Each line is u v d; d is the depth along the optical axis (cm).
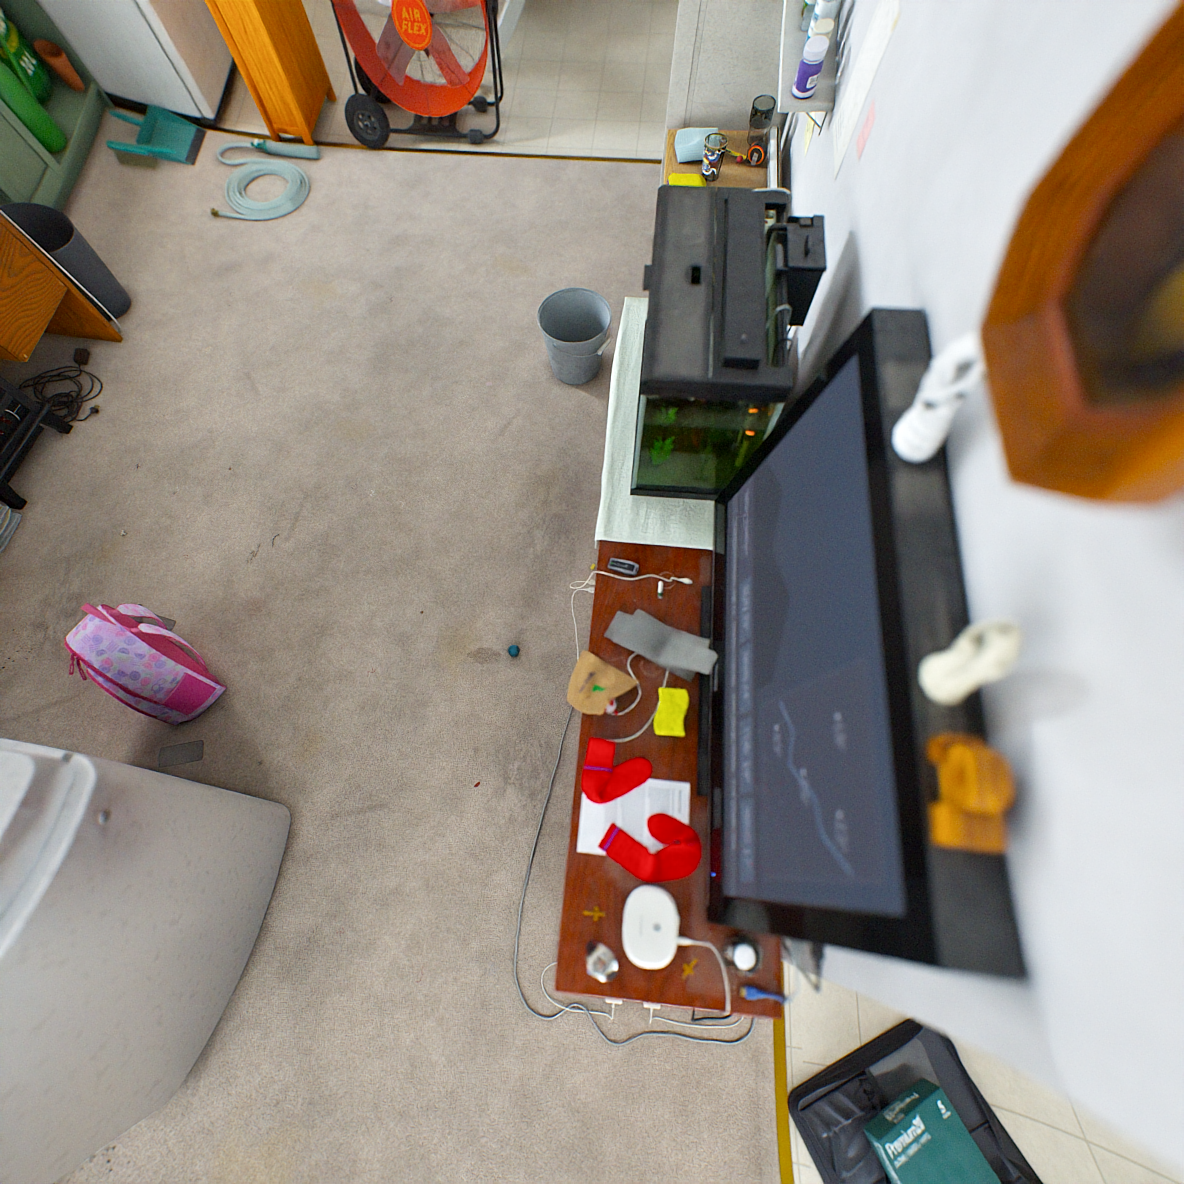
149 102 330.5
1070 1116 170.0
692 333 136.9
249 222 308.6
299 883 192.9
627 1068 172.9
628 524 169.3
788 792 109.0
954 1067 171.6
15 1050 118.5
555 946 184.6
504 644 221.1
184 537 241.1
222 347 278.0
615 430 181.4
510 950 184.5
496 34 307.2
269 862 184.6
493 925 187.1
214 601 230.3
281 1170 167.8
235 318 284.6
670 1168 165.0
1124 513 63.4
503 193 312.9
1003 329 66.2
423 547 237.0
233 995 182.0
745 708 130.1
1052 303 62.2
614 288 286.2
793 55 190.8
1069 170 61.5
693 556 165.4
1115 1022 62.6
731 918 119.7
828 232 173.9
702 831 139.1
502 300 285.0
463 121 335.3
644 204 307.4
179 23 314.7
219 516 244.3
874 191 141.5
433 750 207.4
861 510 102.9
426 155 325.5
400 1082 173.0
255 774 205.9
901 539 92.3
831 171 177.1
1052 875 68.7
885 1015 176.3
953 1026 84.8
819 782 100.8
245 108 339.5
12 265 240.1
